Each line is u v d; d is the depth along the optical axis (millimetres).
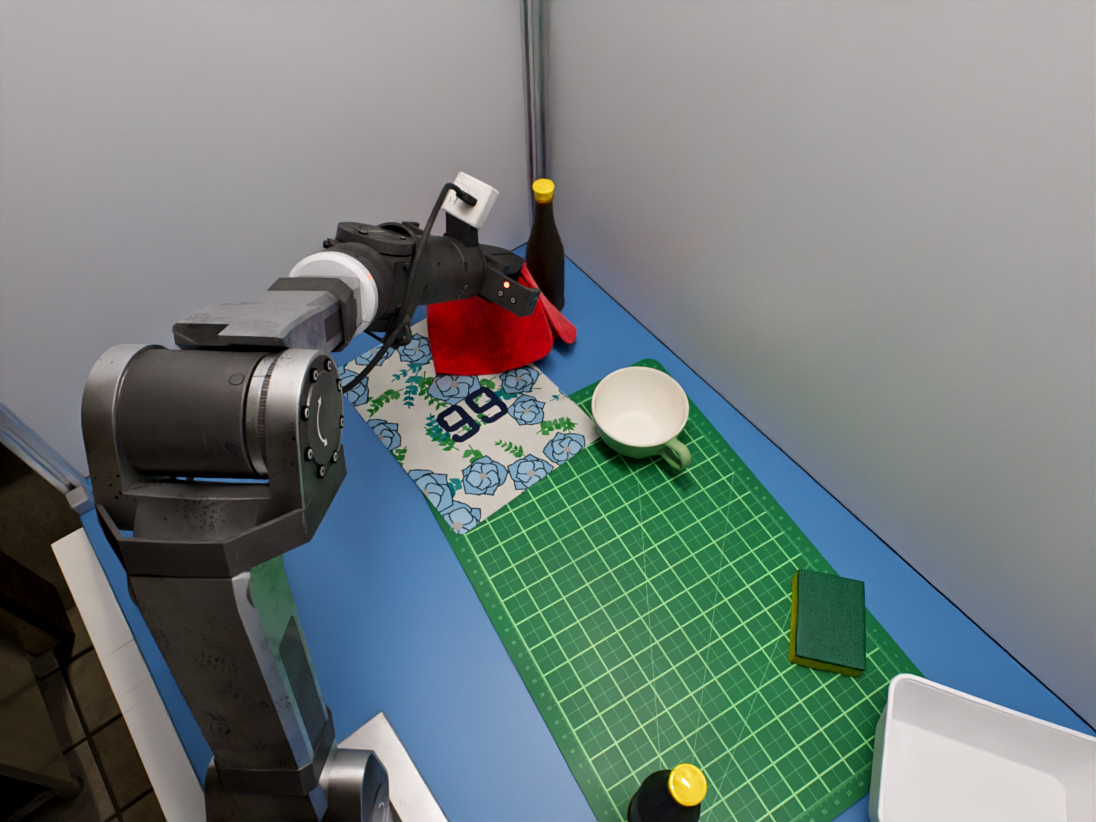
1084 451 495
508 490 745
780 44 521
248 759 390
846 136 516
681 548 711
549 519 729
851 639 638
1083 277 437
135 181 594
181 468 326
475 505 736
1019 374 504
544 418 794
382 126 703
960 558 644
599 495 743
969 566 640
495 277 669
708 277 724
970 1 410
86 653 1457
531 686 639
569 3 681
